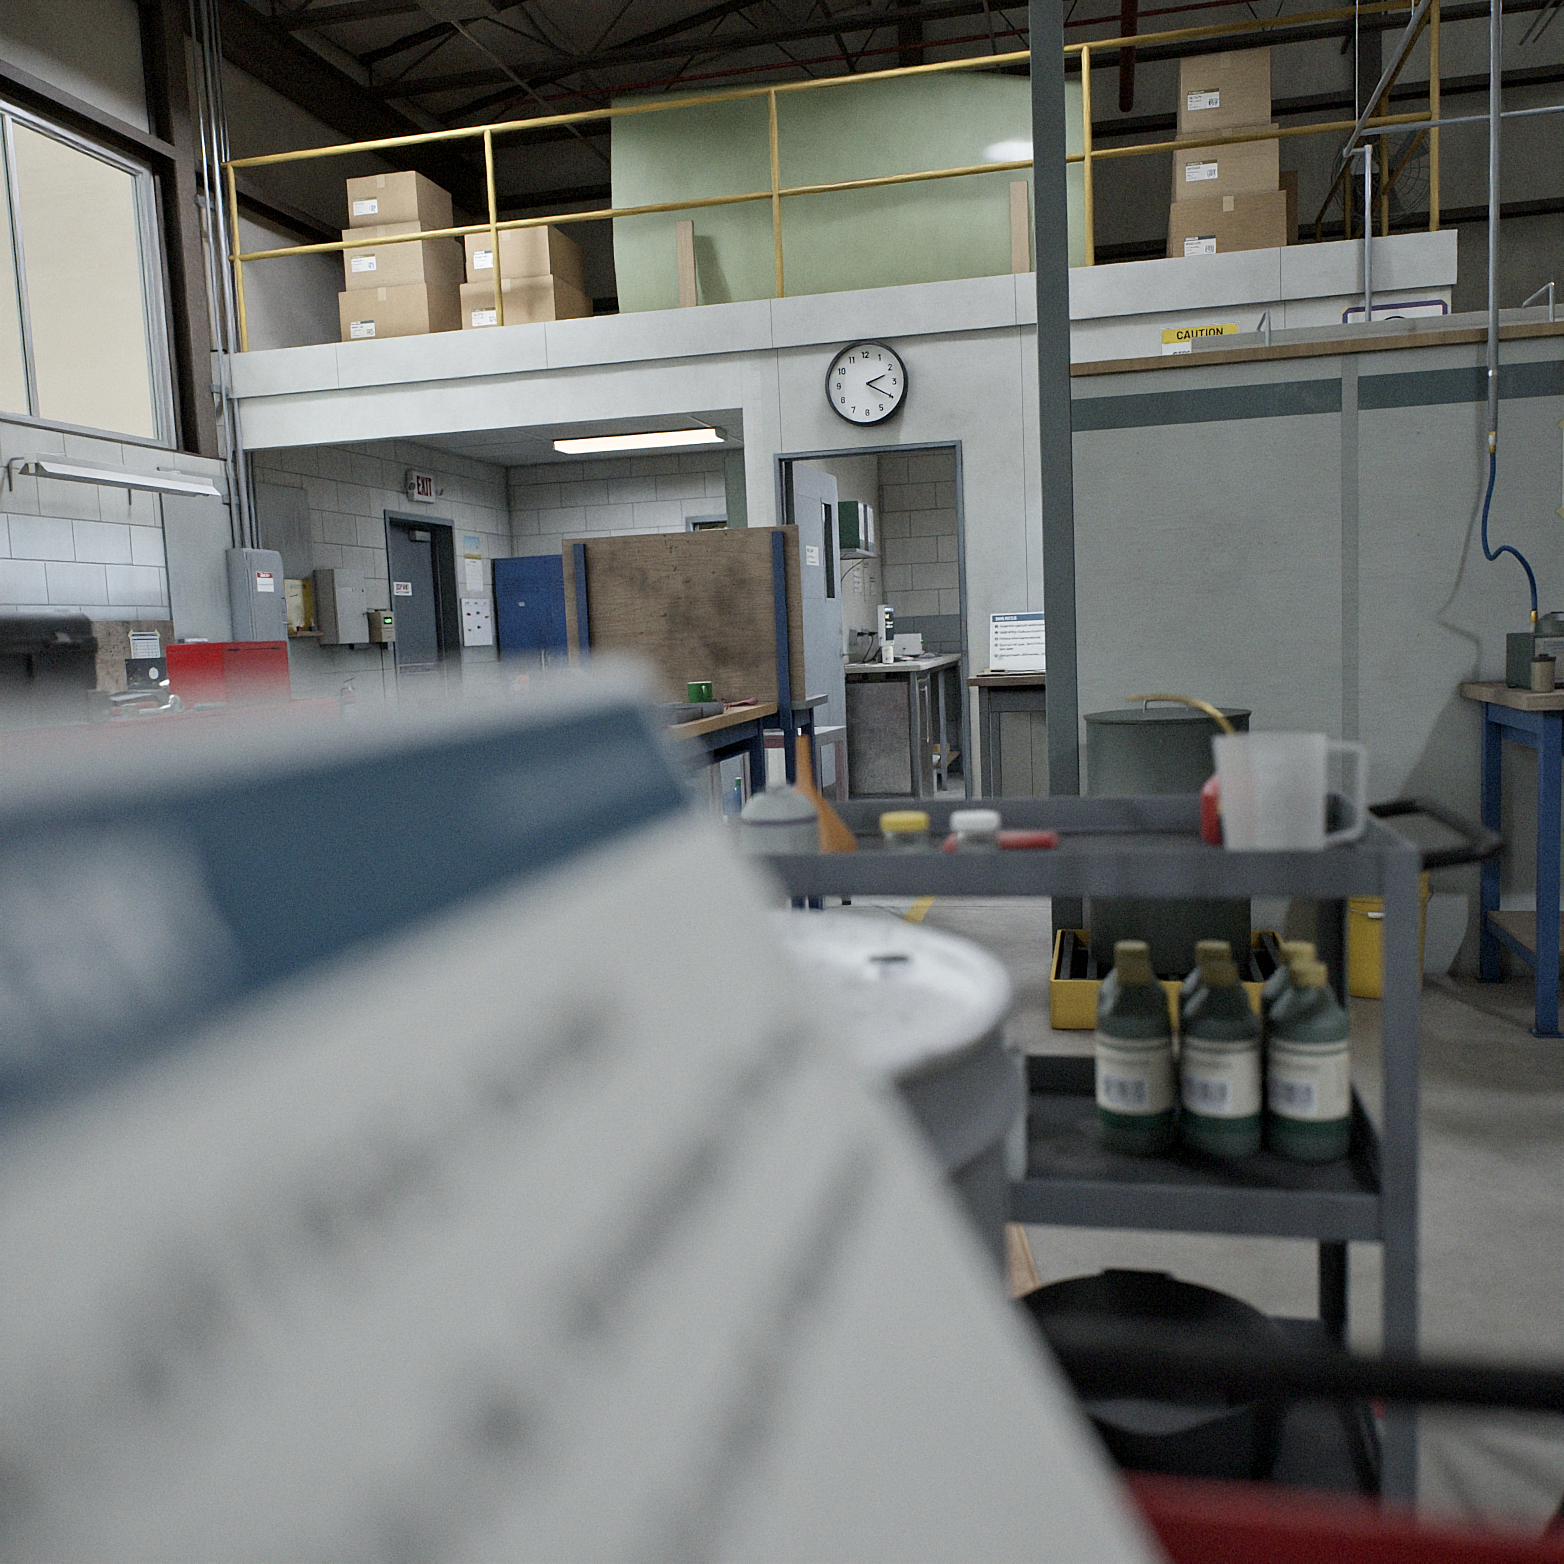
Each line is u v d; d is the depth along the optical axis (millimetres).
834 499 8128
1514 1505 1796
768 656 5051
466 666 10791
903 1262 340
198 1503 138
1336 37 9963
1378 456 4248
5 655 2539
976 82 7458
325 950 201
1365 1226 1446
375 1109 193
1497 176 4028
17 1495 123
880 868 1520
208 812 193
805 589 7529
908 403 7052
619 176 7890
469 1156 206
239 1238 160
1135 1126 1693
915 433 7060
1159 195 10345
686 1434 219
